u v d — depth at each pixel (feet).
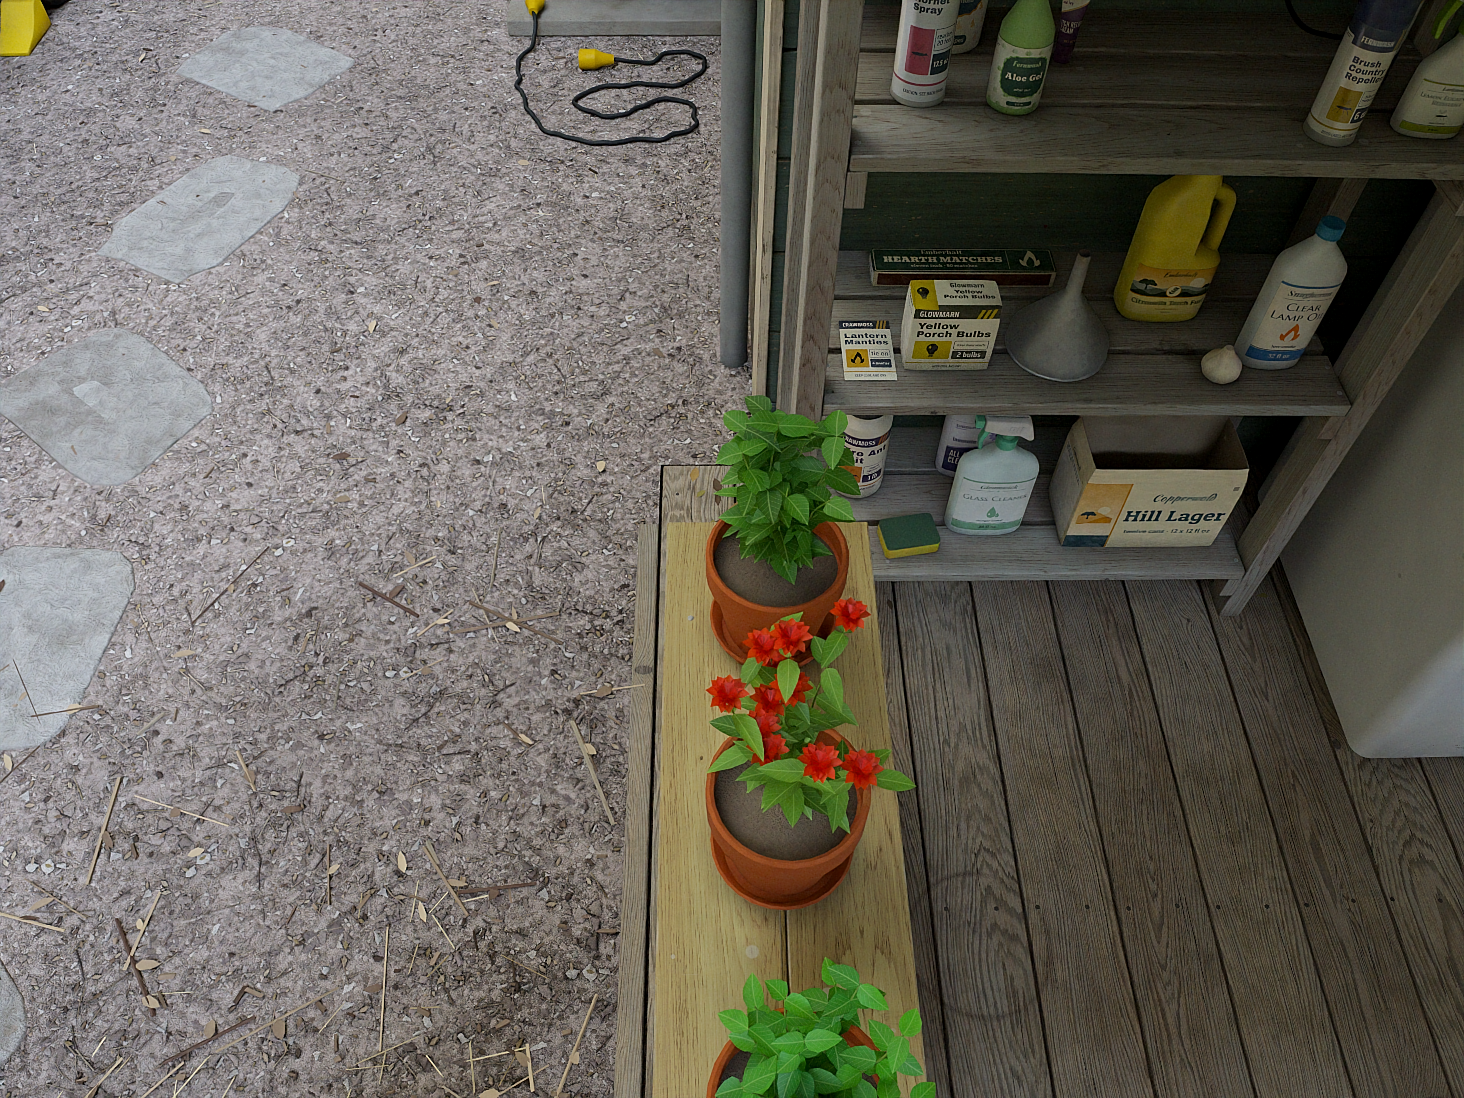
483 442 7.409
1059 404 5.172
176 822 5.800
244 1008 5.249
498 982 5.343
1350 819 5.873
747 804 3.813
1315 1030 5.232
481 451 7.361
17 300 8.218
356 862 5.689
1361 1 3.836
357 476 7.223
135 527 6.956
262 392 7.665
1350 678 5.959
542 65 10.178
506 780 5.972
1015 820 5.860
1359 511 5.870
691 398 7.669
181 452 7.332
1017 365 5.321
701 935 3.991
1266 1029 5.235
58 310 8.153
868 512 6.498
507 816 5.850
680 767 4.382
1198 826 5.847
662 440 7.436
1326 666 6.200
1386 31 3.821
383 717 6.186
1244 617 6.637
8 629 6.478
